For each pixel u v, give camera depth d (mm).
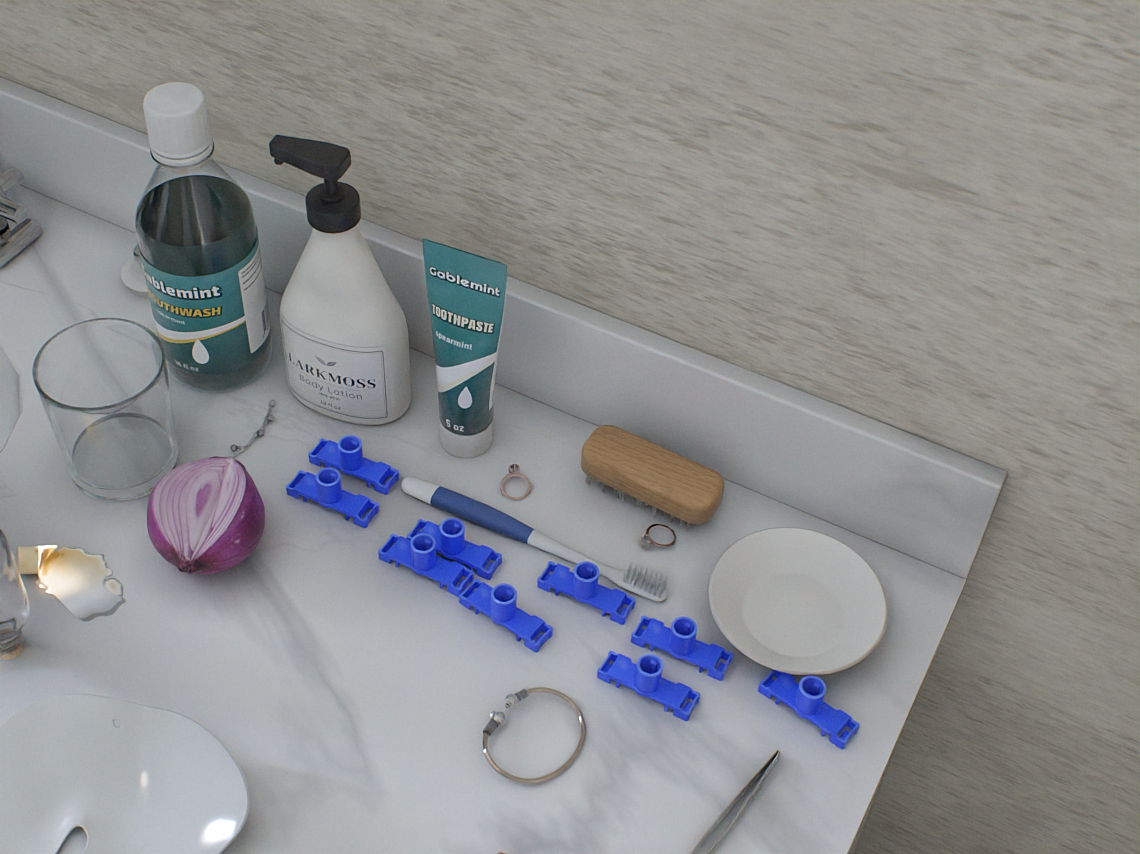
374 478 992
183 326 1001
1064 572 942
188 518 918
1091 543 916
